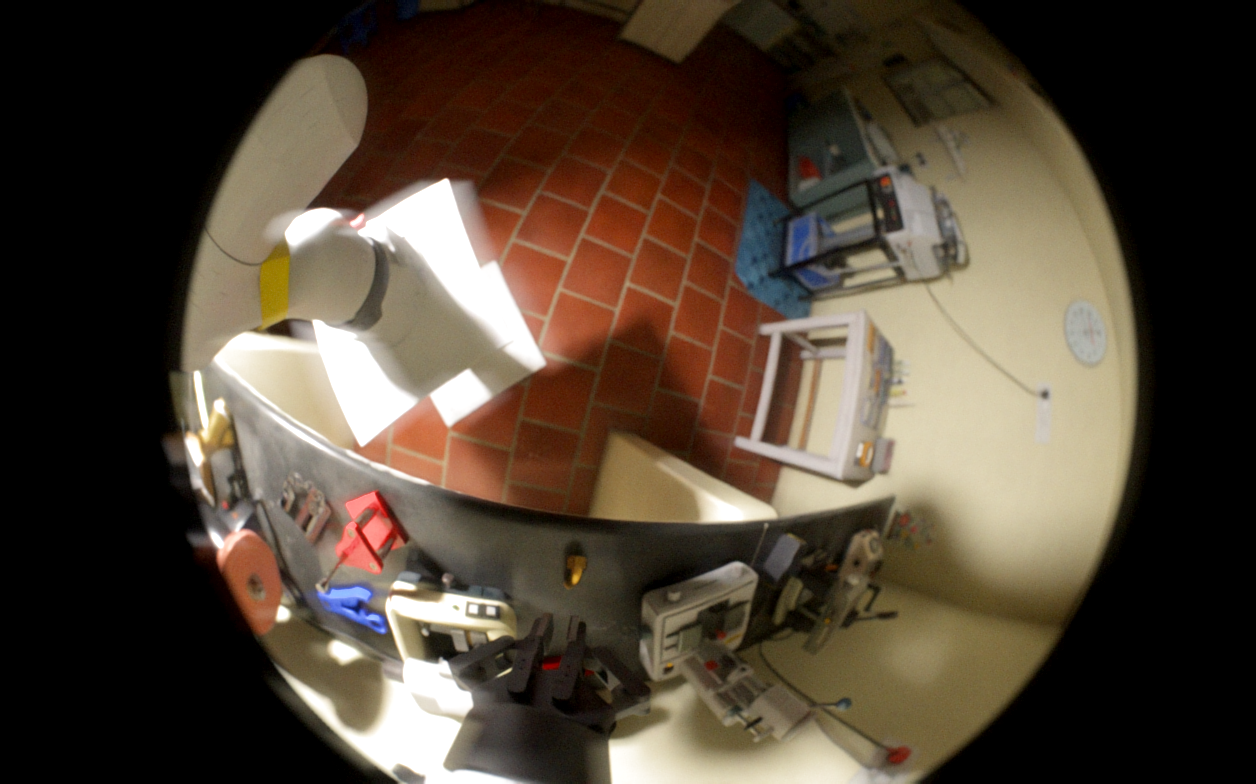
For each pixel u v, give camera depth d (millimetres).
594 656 119
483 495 892
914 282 1079
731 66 1543
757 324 1517
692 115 1313
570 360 1060
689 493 575
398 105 491
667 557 348
